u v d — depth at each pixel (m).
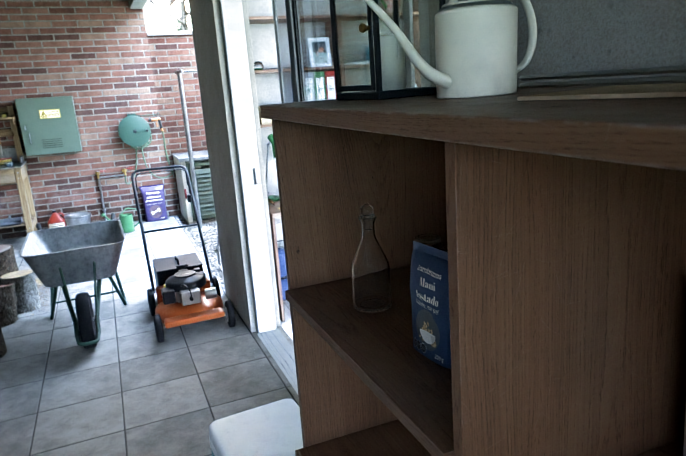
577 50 0.926
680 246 0.685
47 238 4.445
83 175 7.178
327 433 1.277
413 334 0.881
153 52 7.197
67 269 3.857
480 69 0.782
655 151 0.326
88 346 3.732
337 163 1.162
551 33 0.972
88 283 5.156
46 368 3.597
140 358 3.628
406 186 1.230
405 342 0.907
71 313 3.817
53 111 6.696
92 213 7.299
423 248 0.847
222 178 3.985
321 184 1.158
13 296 4.371
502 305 0.605
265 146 4.332
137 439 2.788
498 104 0.601
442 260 0.808
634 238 0.655
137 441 2.772
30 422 3.011
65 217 6.723
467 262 0.578
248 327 3.944
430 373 0.809
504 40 0.780
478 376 0.611
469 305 0.589
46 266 3.791
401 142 1.206
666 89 0.548
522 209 0.590
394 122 0.606
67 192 7.148
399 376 0.807
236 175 3.638
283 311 4.007
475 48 0.776
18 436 2.896
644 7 0.808
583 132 0.372
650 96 0.519
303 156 1.133
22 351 3.862
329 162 1.155
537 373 0.641
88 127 7.097
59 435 2.875
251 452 1.982
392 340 0.917
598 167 0.616
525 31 1.027
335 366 1.252
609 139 0.354
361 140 1.172
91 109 7.071
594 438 0.694
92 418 3.000
